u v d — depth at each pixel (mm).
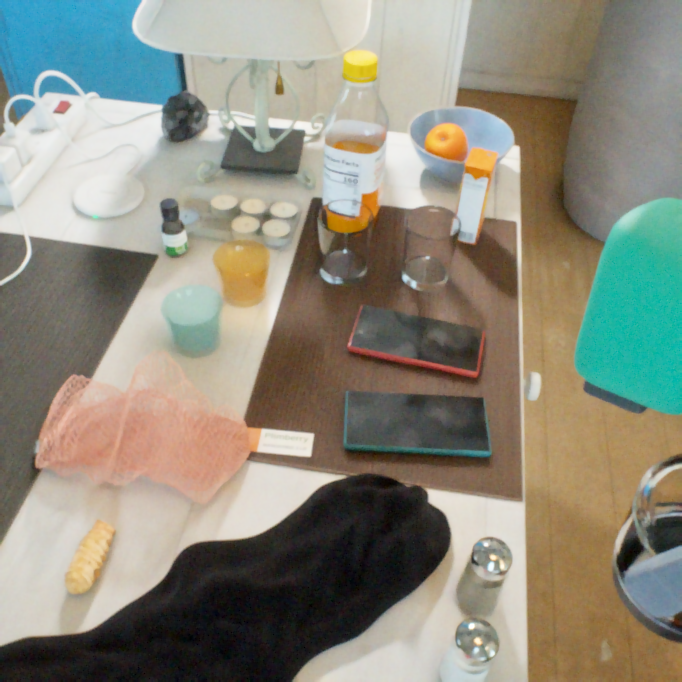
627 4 1766
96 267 924
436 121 1103
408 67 1561
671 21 1683
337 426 763
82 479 712
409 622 624
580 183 2117
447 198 1053
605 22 1882
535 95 2796
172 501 698
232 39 841
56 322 855
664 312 209
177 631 592
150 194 1039
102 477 695
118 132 1149
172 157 1105
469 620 544
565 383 1799
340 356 831
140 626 593
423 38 1510
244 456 726
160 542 669
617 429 1706
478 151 918
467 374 810
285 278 924
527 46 2675
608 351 225
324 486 695
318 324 866
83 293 891
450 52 1523
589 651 1349
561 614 1396
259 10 835
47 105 1200
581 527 1526
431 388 803
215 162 1099
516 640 617
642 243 215
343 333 857
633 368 220
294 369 816
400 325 853
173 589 620
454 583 650
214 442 708
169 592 620
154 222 995
